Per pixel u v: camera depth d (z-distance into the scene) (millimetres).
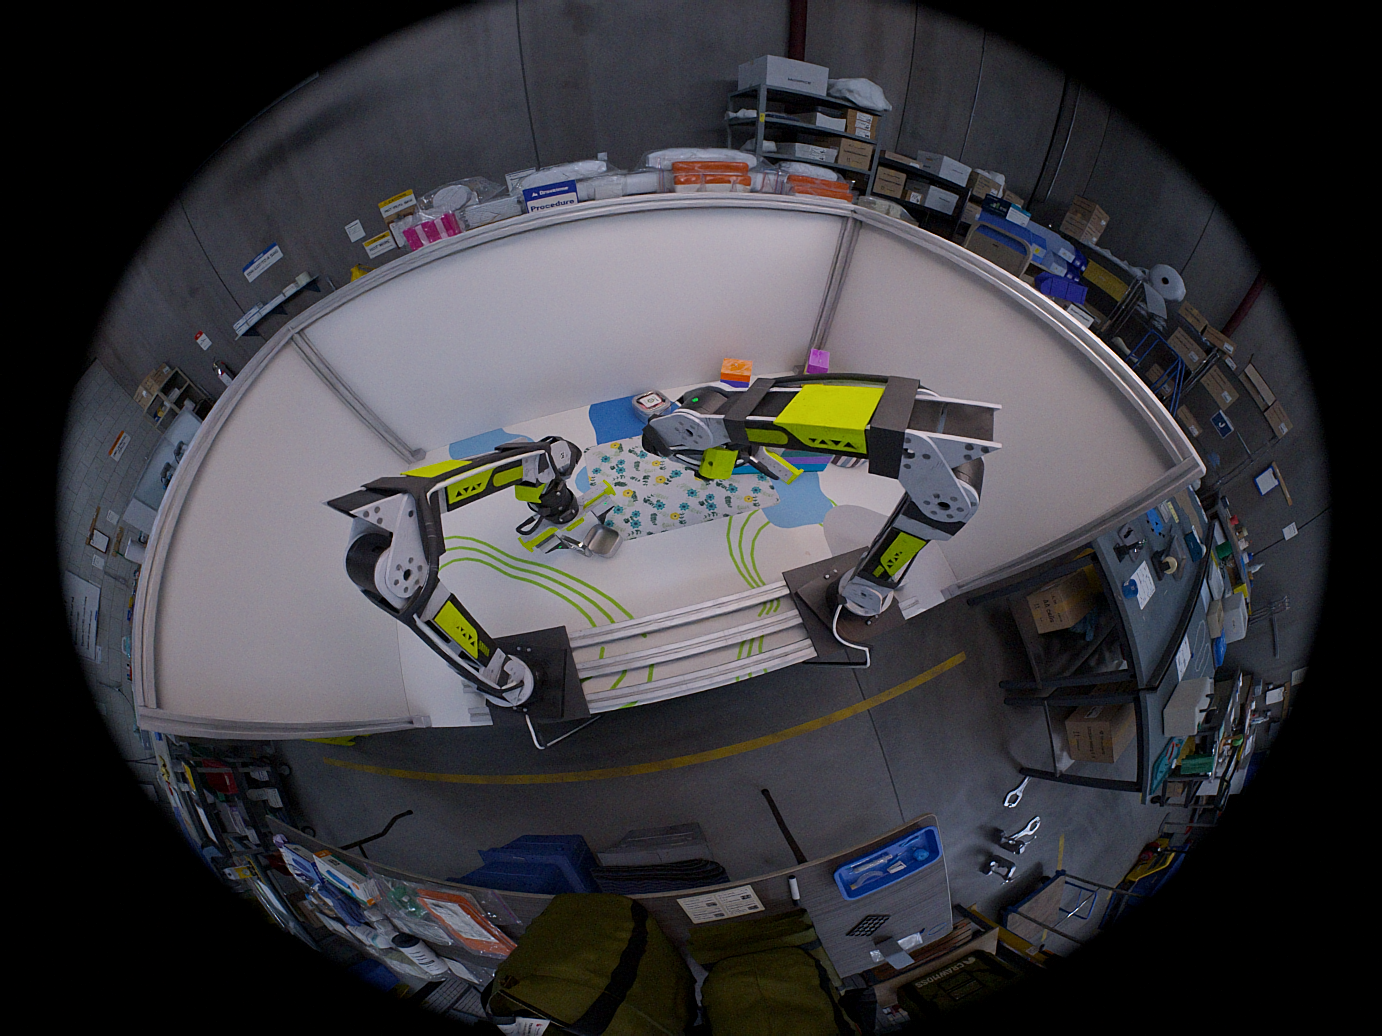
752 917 323
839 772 1068
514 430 833
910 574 637
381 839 660
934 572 637
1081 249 1326
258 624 229
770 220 477
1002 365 378
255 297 901
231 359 1154
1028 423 374
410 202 1120
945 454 200
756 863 838
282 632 272
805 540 678
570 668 523
